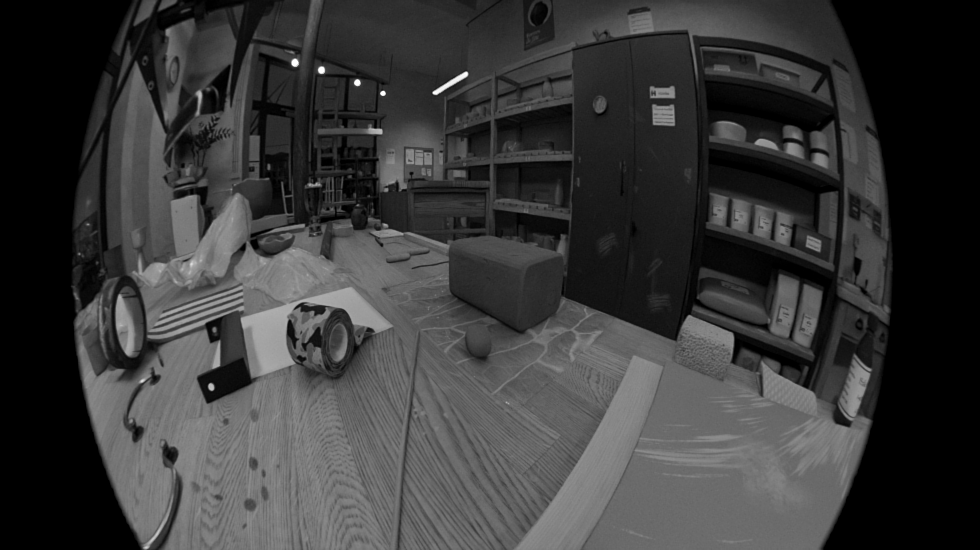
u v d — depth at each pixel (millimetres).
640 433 137
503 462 142
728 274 1079
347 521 91
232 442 99
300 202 1891
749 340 729
